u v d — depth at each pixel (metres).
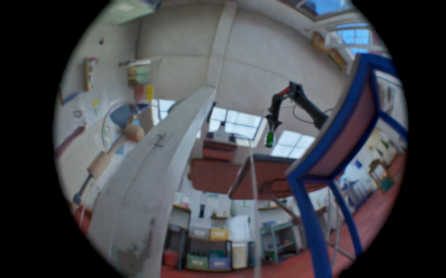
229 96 2.021
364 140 0.181
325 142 0.174
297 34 1.212
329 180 0.285
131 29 0.727
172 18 0.996
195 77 1.777
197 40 1.369
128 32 0.712
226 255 1.059
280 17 0.958
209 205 1.965
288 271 0.347
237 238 1.426
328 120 0.174
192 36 1.310
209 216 1.748
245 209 2.040
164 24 1.041
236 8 0.953
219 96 2.015
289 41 1.337
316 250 0.069
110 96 1.028
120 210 0.127
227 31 1.165
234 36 1.362
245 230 1.598
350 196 1.620
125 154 1.712
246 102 2.095
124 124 0.475
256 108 2.170
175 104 0.845
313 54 1.403
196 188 0.470
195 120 0.663
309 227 0.121
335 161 0.255
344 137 0.193
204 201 2.019
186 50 1.459
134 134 0.469
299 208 0.173
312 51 1.368
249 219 1.666
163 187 0.273
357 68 0.084
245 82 1.867
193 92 1.942
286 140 3.086
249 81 1.856
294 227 1.359
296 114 2.241
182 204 1.638
